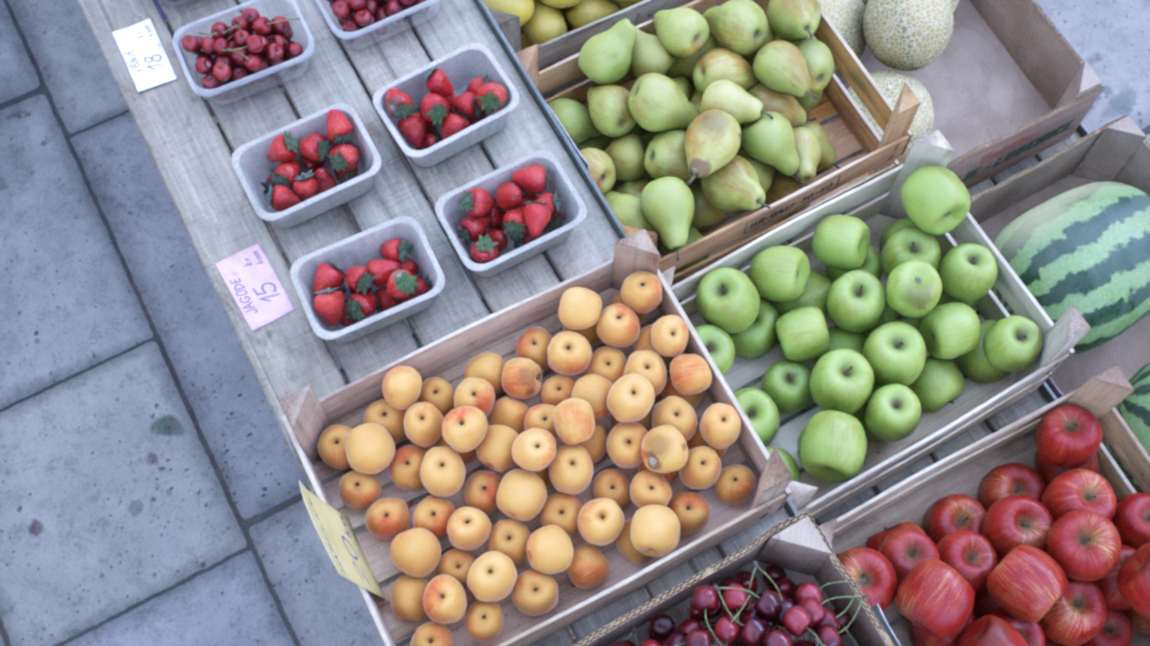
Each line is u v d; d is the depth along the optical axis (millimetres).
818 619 1115
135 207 2358
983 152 1782
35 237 2331
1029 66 1942
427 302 1316
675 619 1220
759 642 1105
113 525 2133
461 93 1441
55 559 2110
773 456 1166
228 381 2234
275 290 1348
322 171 1355
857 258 1490
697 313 1573
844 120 1675
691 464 1214
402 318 1328
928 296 1428
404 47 1467
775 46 1529
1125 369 1780
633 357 1255
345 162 1347
